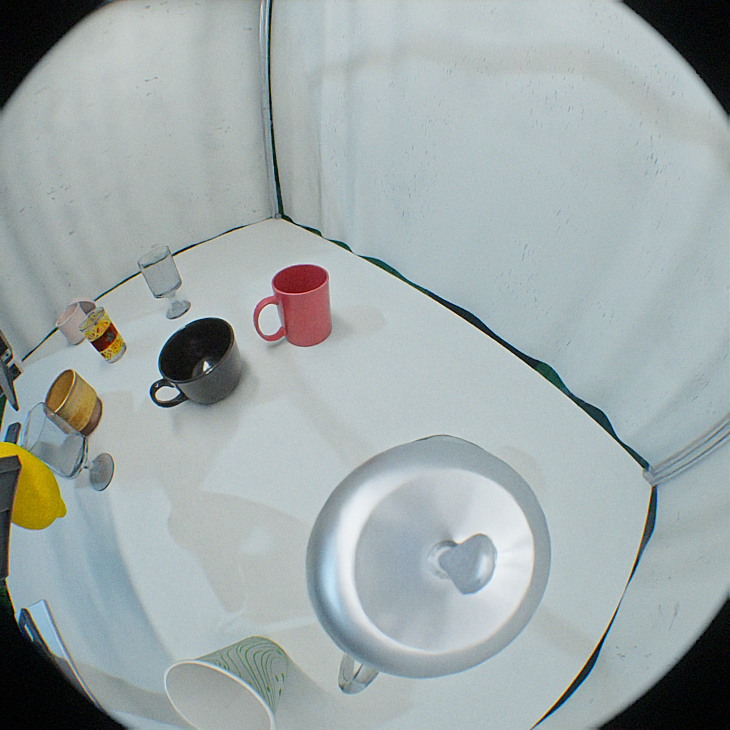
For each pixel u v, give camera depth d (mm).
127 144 302
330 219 591
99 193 327
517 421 300
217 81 344
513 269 328
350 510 72
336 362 356
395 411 308
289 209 738
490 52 145
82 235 347
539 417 303
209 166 518
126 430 253
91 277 430
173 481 224
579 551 174
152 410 280
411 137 316
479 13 98
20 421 185
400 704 82
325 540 66
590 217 199
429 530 72
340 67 301
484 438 285
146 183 417
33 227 200
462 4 93
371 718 68
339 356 363
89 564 116
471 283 412
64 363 312
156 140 362
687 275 118
